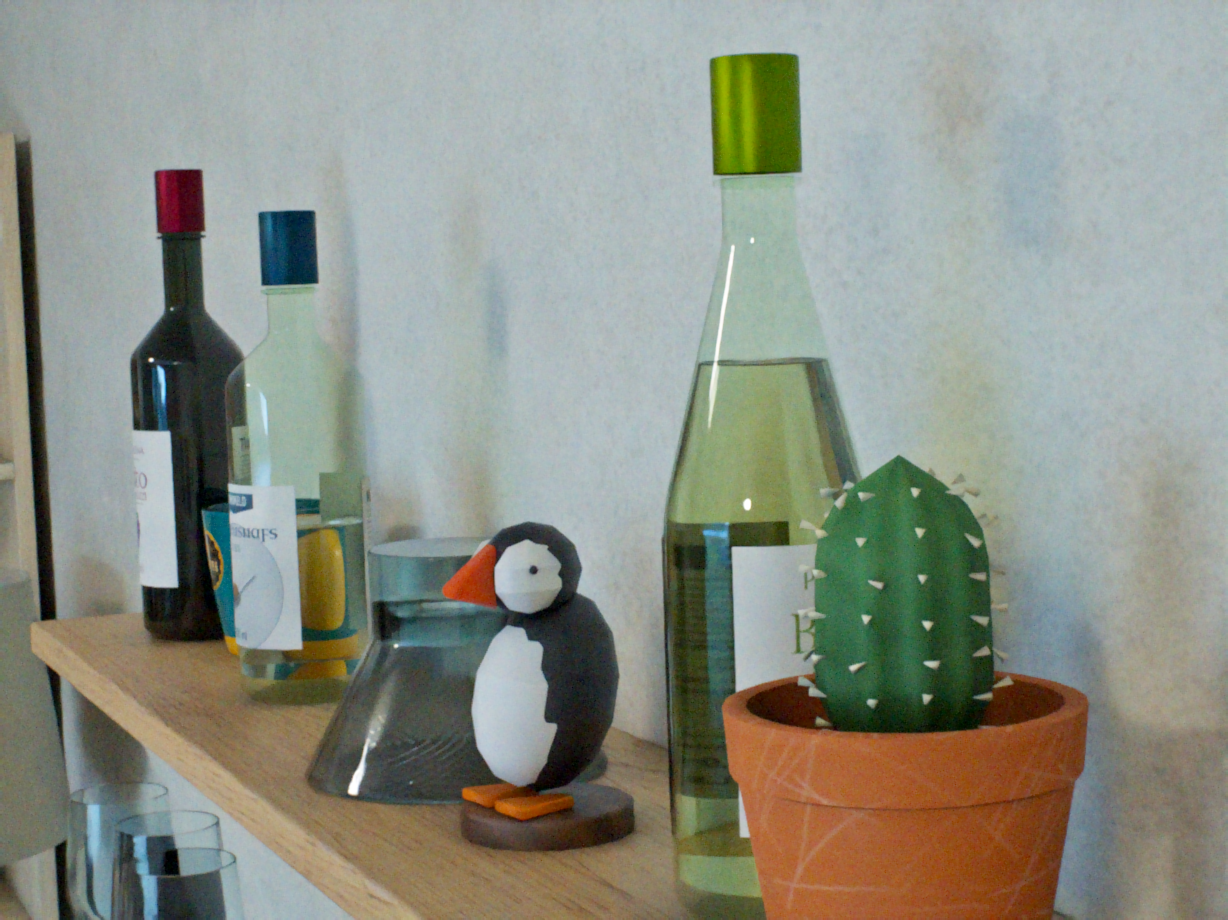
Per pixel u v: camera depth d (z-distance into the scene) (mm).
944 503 673
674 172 1047
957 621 670
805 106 930
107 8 2159
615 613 1143
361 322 1494
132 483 2192
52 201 2485
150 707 1239
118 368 2217
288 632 1221
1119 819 764
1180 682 729
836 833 652
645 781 1024
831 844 654
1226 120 690
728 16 987
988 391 820
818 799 650
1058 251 775
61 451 2533
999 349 812
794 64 780
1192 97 704
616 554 1137
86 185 2305
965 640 670
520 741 914
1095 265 756
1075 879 790
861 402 904
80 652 1430
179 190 1450
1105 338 754
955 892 651
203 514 1388
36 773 2146
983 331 821
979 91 813
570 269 1166
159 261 2024
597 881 860
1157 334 728
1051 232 778
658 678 1100
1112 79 741
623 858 892
